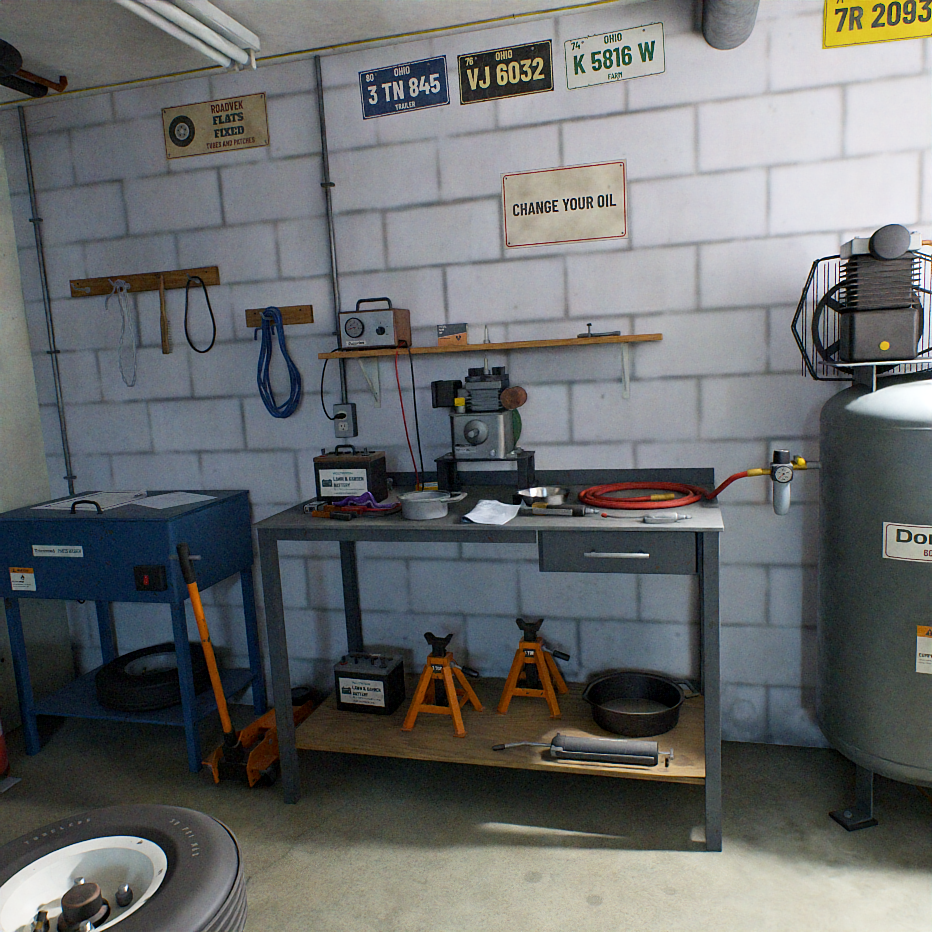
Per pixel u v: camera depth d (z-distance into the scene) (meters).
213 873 1.044
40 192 3.005
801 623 2.518
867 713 2.031
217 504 2.744
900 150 2.239
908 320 1.968
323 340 2.796
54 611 3.230
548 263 2.547
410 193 2.630
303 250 2.762
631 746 2.174
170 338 2.957
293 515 2.372
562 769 2.186
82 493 3.071
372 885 2.020
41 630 3.164
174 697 2.718
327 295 2.765
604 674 2.718
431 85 2.553
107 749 2.824
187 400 2.980
